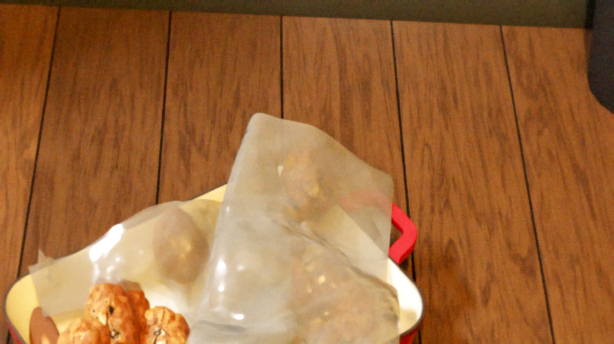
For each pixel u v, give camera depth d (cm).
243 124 201.7
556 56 215.0
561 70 212.9
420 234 189.3
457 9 218.2
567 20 219.1
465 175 197.1
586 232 191.0
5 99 202.7
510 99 208.0
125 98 204.1
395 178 196.0
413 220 190.9
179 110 203.0
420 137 201.7
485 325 179.4
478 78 210.7
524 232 190.4
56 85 205.2
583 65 213.9
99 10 216.9
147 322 169.0
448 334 178.2
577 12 218.6
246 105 204.4
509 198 194.5
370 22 218.1
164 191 192.2
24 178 192.5
